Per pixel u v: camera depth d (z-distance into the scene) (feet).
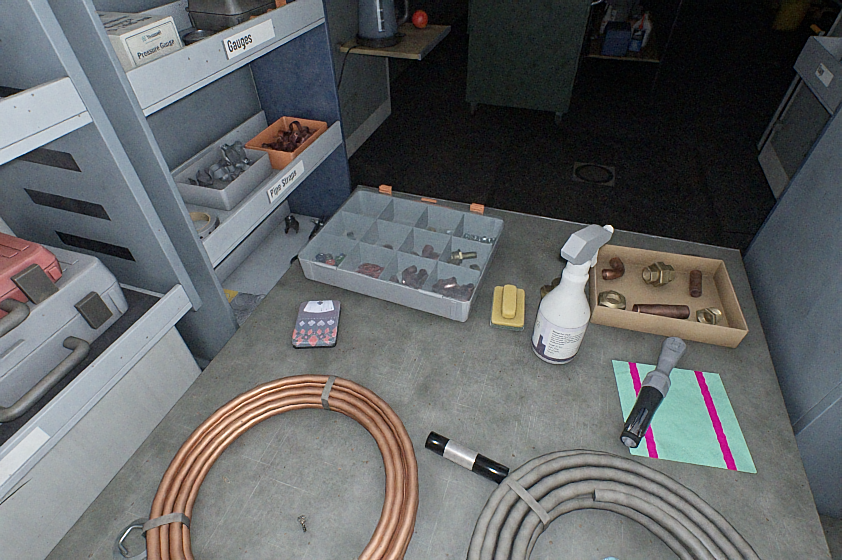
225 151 3.555
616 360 2.759
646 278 3.223
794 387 2.569
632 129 11.074
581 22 9.534
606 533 2.053
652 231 8.018
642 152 10.195
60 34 1.681
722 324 2.949
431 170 9.733
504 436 2.402
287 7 2.896
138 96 2.041
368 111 7.008
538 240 3.649
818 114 5.201
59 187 2.257
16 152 1.625
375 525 2.088
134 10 2.793
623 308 3.010
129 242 2.387
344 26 5.801
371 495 2.186
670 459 2.299
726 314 2.991
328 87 3.685
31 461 1.915
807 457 2.550
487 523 1.934
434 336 2.917
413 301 3.036
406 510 2.000
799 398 2.505
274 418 2.498
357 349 2.847
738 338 2.758
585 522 2.087
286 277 3.357
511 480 2.057
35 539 2.503
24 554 2.463
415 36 5.953
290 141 3.825
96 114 1.863
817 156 2.857
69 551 2.034
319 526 2.088
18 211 2.543
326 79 3.644
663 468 2.268
